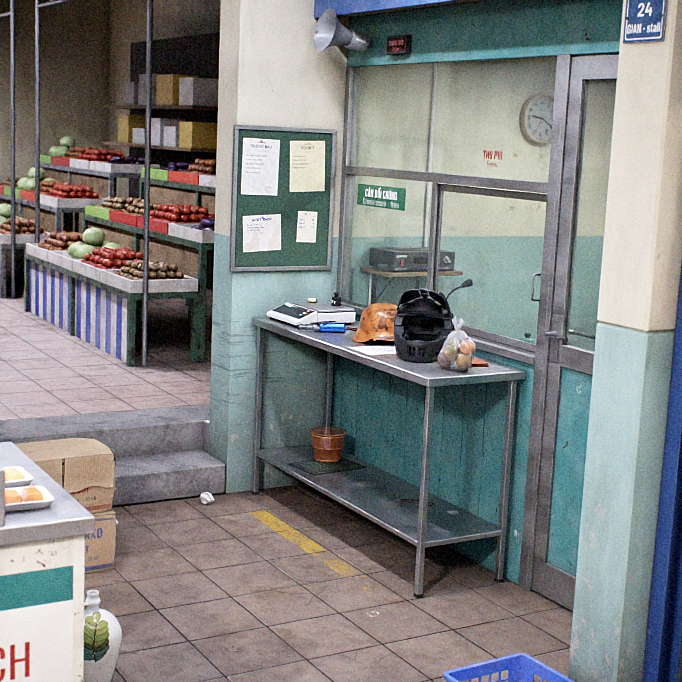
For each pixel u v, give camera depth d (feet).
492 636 13.952
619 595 10.990
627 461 10.817
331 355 19.286
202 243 24.110
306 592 15.036
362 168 18.508
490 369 15.185
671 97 10.227
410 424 17.668
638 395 10.663
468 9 15.969
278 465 18.208
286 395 19.245
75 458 14.977
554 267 14.703
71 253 27.575
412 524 15.618
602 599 11.191
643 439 10.756
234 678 12.577
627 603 11.013
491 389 15.920
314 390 19.495
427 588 15.360
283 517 17.941
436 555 16.601
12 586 8.470
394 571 15.911
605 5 13.715
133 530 17.056
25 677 8.637
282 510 18.272
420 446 17.440
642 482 10.843
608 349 10.964
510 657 11.857
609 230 10.880
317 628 13.956
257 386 18.703
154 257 26.586
